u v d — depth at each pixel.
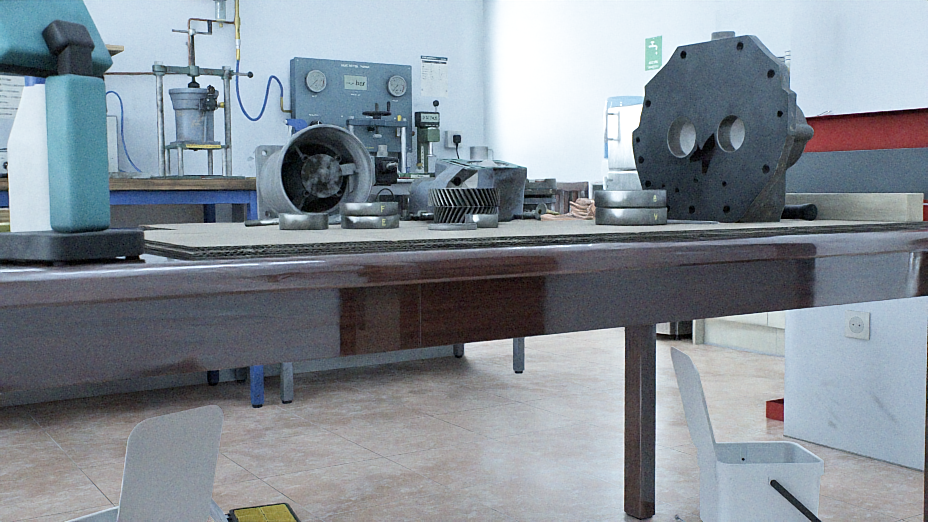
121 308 0.978
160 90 3.681
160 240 1.116
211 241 1.087
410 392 4.003
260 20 4.259
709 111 1.613
